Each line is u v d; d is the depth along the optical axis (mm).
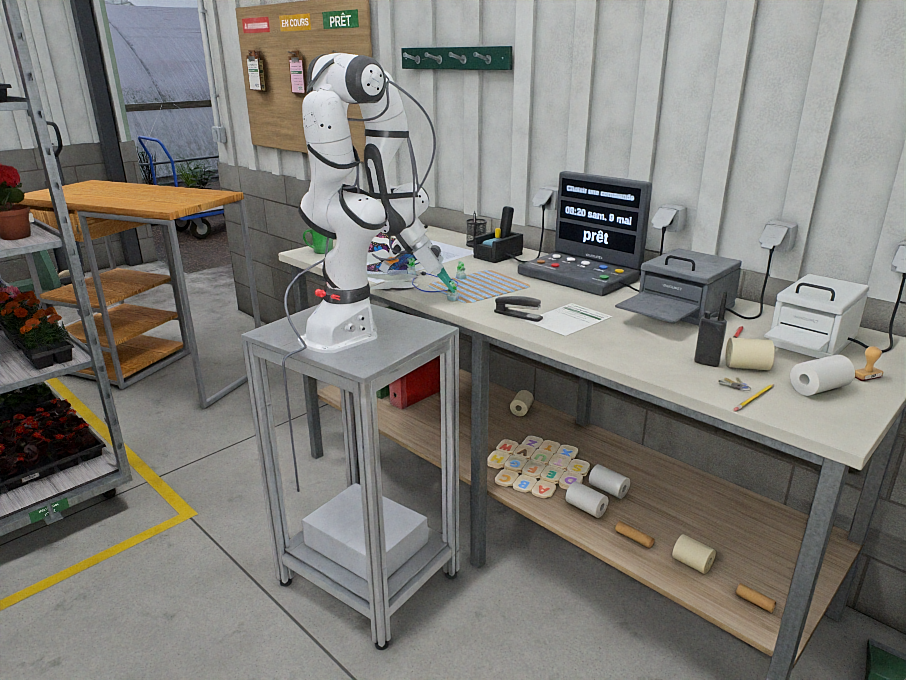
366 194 1684
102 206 3001
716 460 2240
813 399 1411
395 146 1704
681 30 1931
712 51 1887
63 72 4865
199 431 3054
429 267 1926
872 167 1695
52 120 4898
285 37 3219
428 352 1753
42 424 2657
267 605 2083
